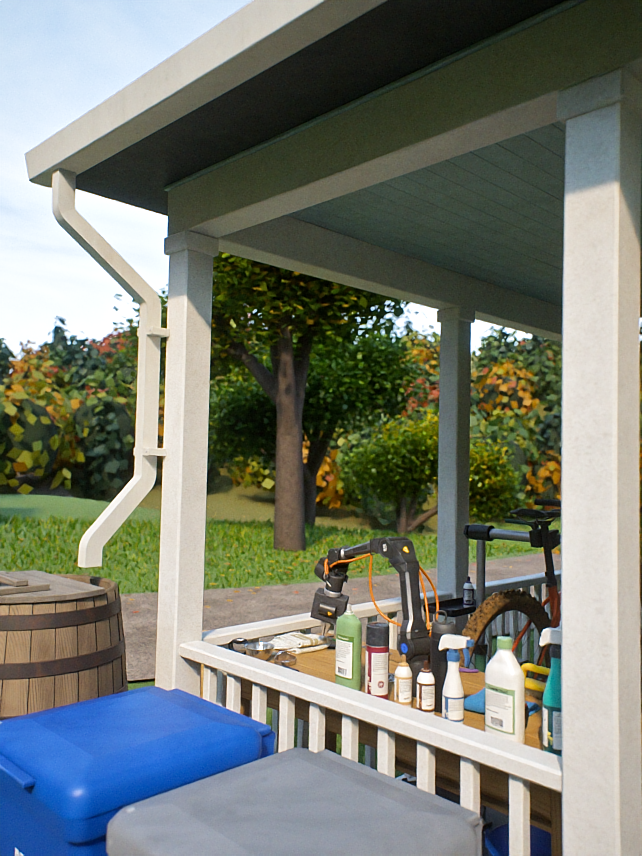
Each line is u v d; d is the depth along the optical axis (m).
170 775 1.528
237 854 1.153
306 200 2.134
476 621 2.584
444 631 1.930
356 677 2.074
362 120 1.884
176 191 2.484
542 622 2.890
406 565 2.116
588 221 1.445
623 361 1.414
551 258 3.242
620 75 1.403
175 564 2.393
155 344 2.486
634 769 1.406
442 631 1.931
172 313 2.477
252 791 1.363
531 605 2.817
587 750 1.398
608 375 1.401
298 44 1.617
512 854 1.541
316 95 1.879
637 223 1.468
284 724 2.047
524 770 1.503
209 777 1.446
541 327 4.036
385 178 1.959
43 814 1.467
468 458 3.540
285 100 1.908
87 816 1.404
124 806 1.460
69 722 1.701
